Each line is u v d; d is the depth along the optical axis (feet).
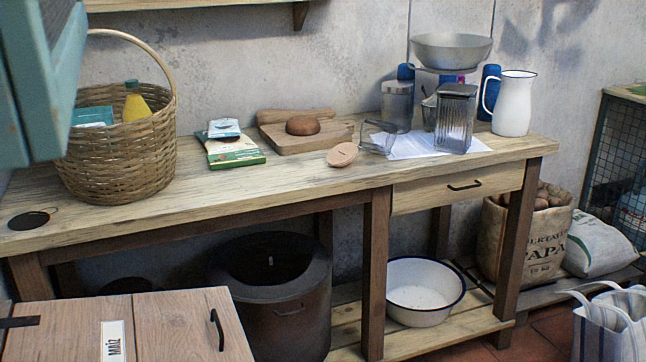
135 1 4.687
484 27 6.696
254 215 4.557
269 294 5.149
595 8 7.234
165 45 5.374
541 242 6.887
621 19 7.484
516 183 5.551
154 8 4.766
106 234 4.014
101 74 5.259
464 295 6.889
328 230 6.743
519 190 5.691
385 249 5.240
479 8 6.560
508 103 5.429
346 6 5.917
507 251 6.059
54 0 1.643
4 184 4.616
